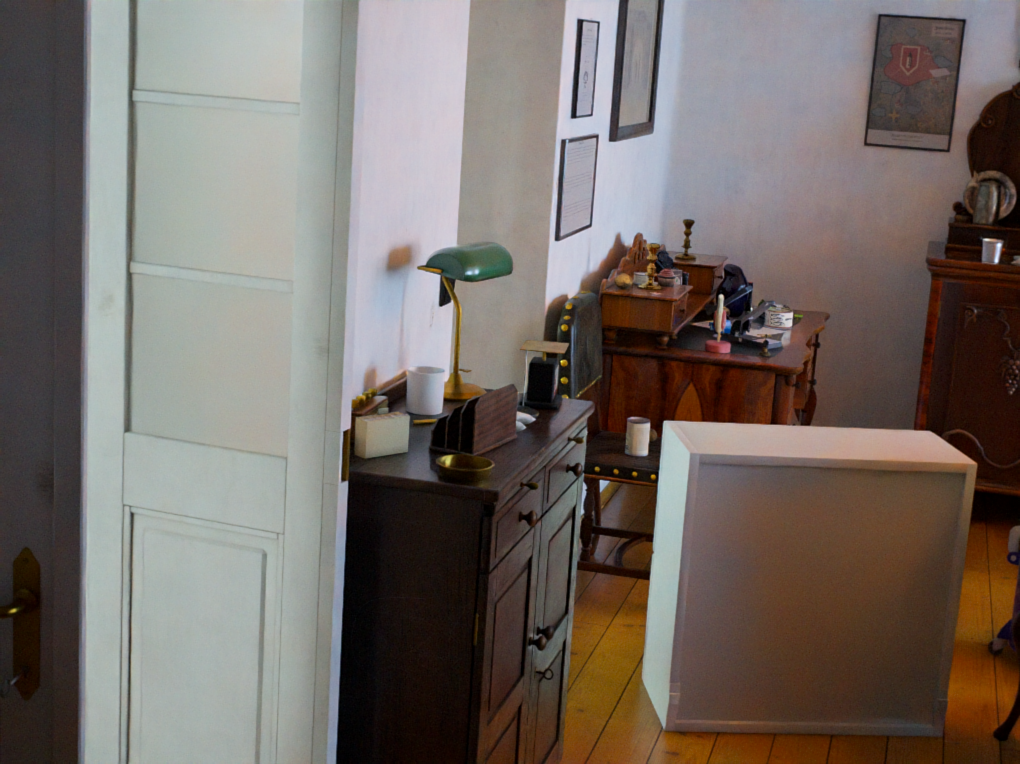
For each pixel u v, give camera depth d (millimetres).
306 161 2753
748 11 6728
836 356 6894
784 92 6750
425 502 2960
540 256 5000
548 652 3554
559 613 3635
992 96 6531
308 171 2755
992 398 6131
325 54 2706
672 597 4198
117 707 3099
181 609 3012
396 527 2985
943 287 6108
